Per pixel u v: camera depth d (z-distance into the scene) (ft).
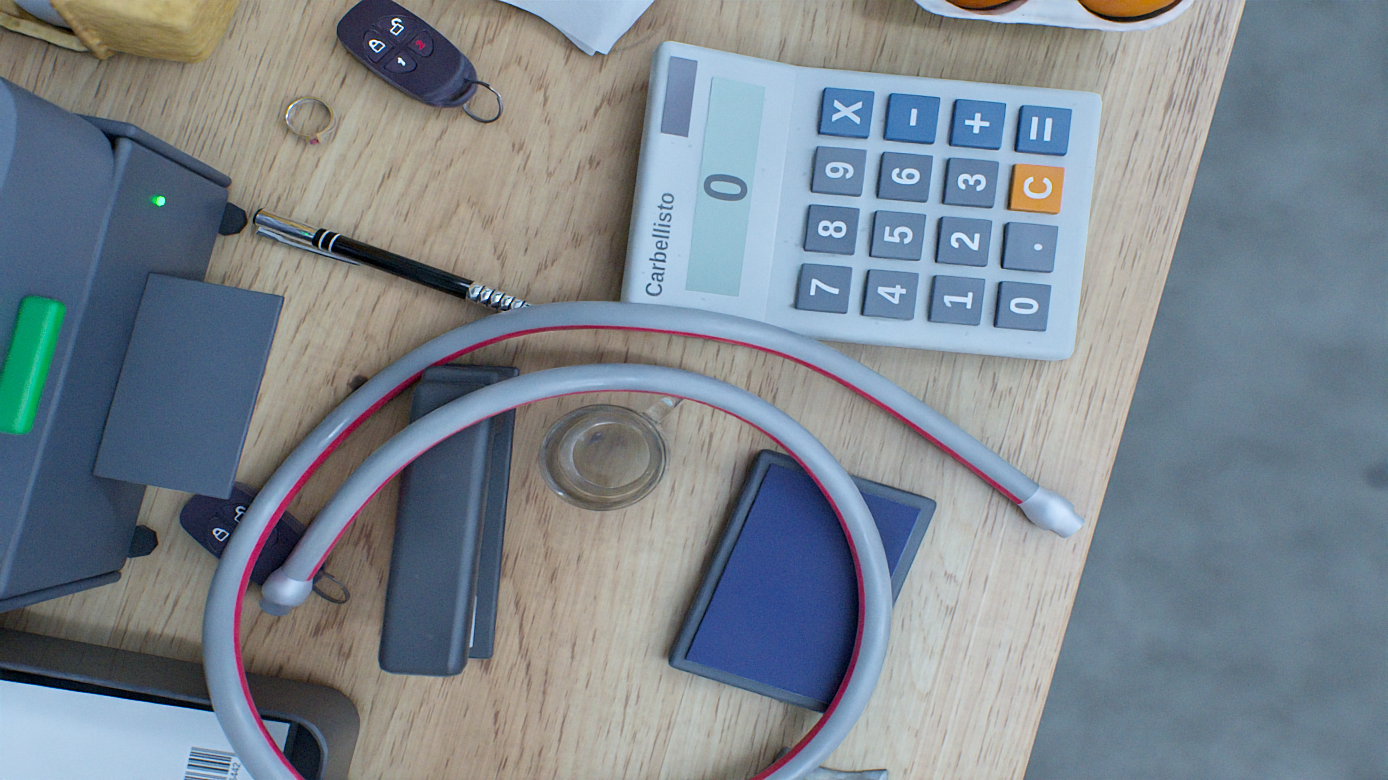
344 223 1.546
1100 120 1.554
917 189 1.483
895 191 1.483
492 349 1.539
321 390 1.536
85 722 1.463
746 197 1.478
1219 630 3.963
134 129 1.262
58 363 1.228
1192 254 4.024
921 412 1.481
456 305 1.541
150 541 1.513
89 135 1.205
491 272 1.543
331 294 1.542
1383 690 3.955
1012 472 1.484
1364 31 4.062
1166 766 3.941
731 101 1.472
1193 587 3.970
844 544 1.480
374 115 1.553
